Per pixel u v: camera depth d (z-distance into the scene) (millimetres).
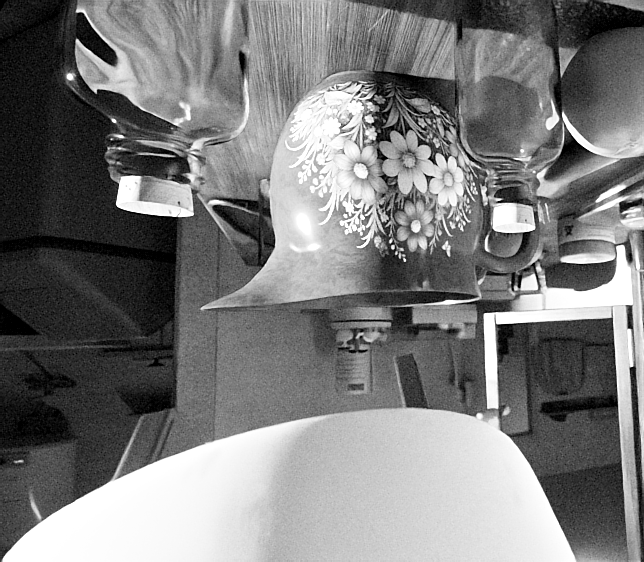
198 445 86
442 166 205
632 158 333
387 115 195
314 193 184
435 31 187
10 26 1040
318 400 1126
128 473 69
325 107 192
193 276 1008
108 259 1054
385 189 188
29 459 2680
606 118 182
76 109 1022
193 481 53
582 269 765
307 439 60
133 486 54
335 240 187
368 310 843
